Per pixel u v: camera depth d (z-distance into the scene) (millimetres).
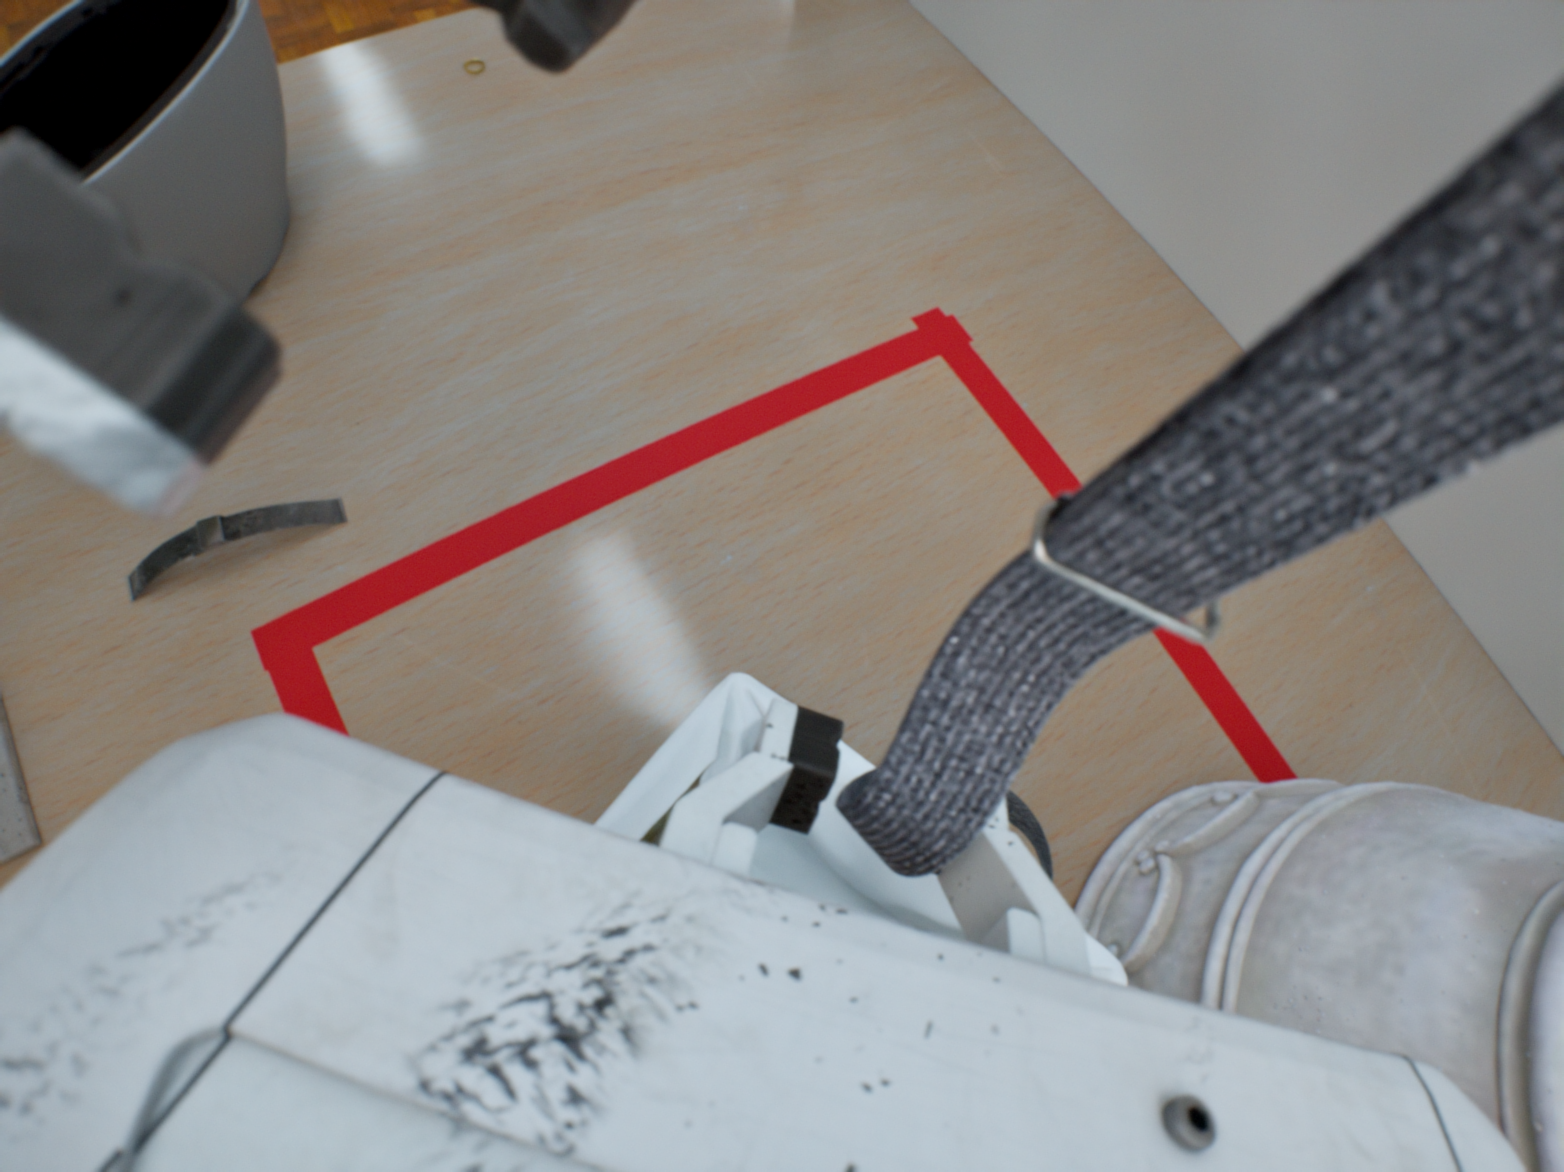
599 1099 68
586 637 471
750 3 722
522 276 563
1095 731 488
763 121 657
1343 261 518
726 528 508
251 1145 59
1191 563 70
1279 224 547
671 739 315
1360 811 329
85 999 60
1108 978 300
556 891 85
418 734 438
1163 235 643
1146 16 552
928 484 539
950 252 624
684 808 109
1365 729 513
